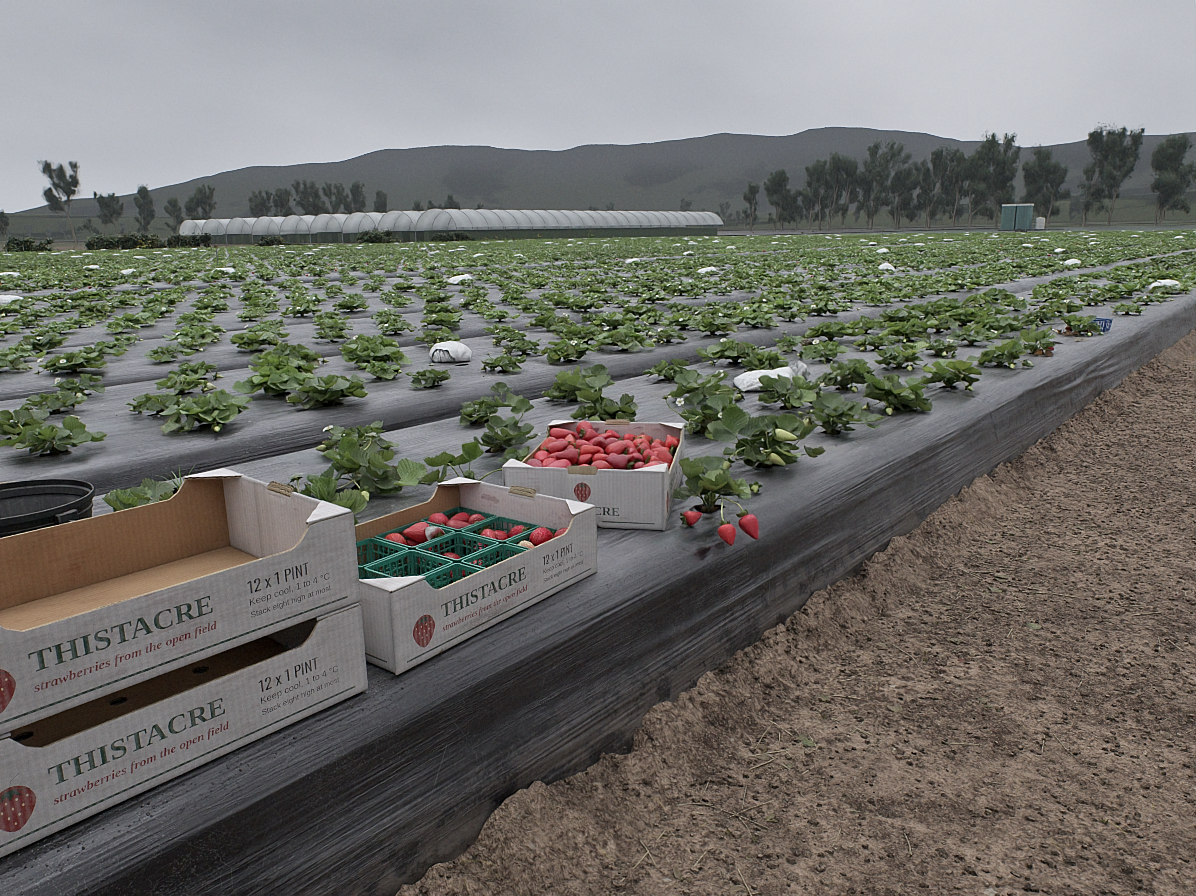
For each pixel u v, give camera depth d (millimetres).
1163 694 1691
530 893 1187
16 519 1247
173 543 1278
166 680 1193
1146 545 2466
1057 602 2106
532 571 1411
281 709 1073
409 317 6545
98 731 912
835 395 2646
